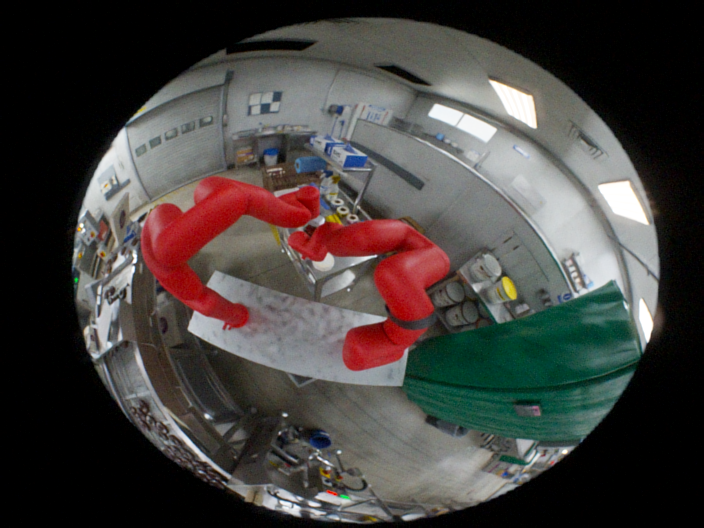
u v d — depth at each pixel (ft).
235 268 4.715
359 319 2.391
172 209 0.440
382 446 2.703
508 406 0.915
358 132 5.757
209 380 2.147
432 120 8.555
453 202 4.705
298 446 1.445
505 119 4.077
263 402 2.838
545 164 4.498
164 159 2.654
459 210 4.693
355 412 3.432
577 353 0.516
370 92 6.214
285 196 1.382
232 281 2.058
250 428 2.051
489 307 3.417
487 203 3.808
